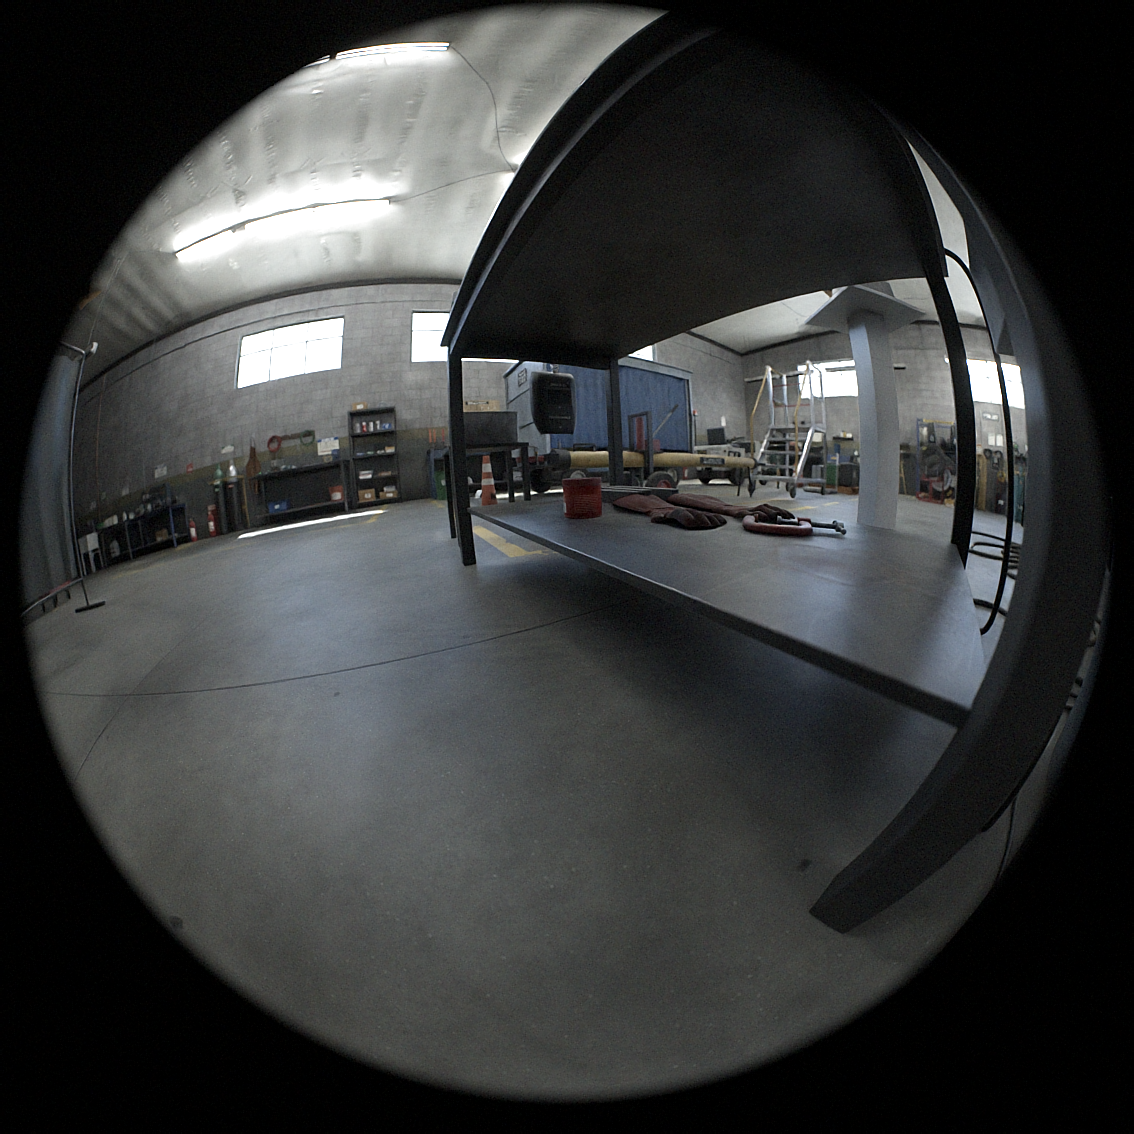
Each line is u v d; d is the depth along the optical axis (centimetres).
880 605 20.0
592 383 366.6
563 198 35.3
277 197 129.7
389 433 539.3
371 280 431.2
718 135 15.6
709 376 897.3
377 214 265.0
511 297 73.3
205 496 369.3
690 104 10.8
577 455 222.5
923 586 21.5
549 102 118.7
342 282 403.2
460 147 179.7
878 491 66.5
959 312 215.7
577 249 52.4
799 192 21.7
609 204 36.9
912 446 523.0
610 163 26.0
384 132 111.9
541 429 135.1
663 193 32.3
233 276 221.7
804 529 46.2
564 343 112.3
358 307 441.6
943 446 418.8
